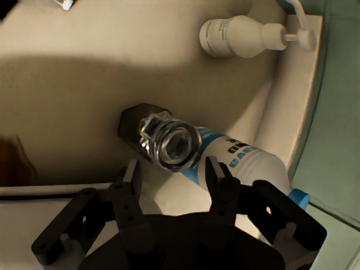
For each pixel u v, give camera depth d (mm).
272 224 109
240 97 370
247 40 226
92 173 263
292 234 90
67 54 189
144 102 272
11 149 184
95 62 214
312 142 356
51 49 174
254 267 71
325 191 327
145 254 69
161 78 272
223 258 73
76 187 206
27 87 174
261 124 423
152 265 72
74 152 239
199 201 403
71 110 219
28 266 125
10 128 176
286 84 381
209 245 72
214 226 82
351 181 290
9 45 137
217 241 74
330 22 306
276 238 94
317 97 352
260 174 219
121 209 95
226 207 97
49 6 146
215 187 139
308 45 175
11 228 130
